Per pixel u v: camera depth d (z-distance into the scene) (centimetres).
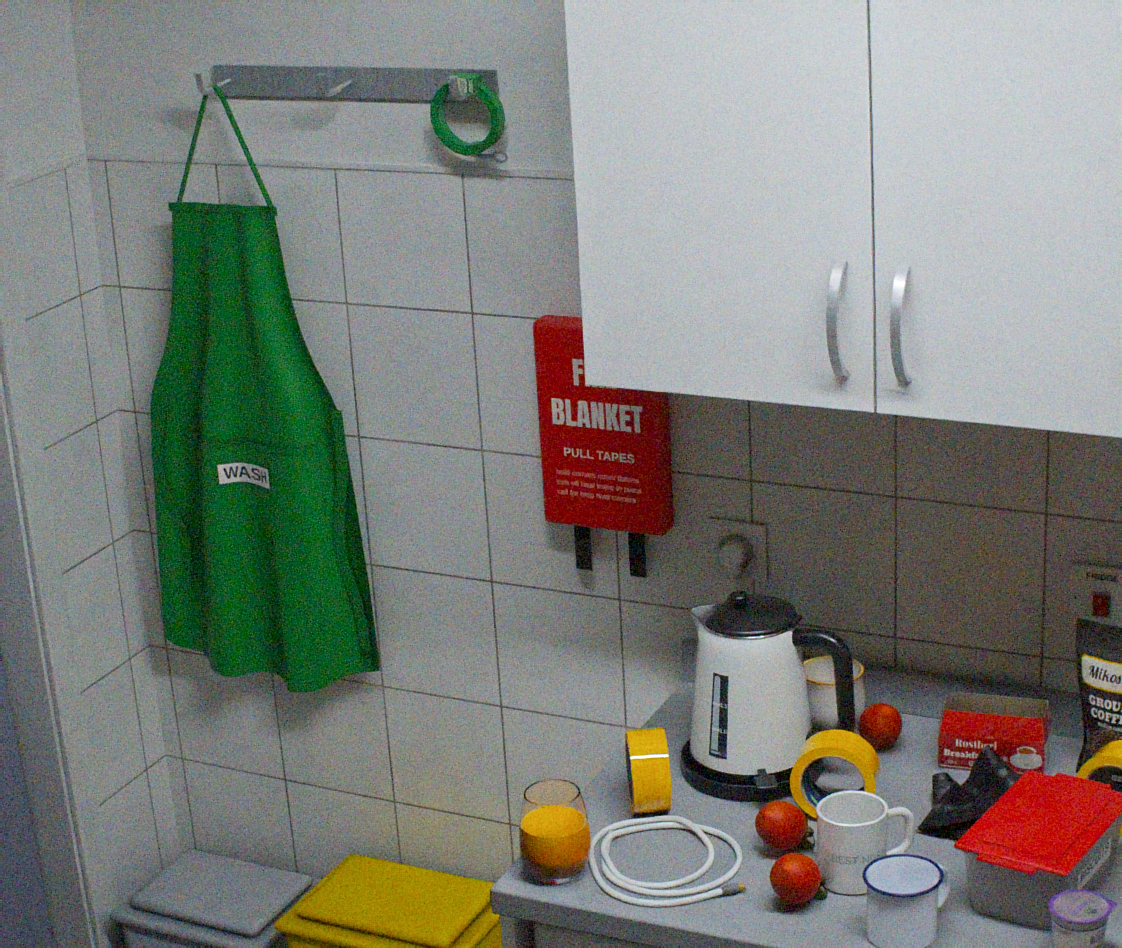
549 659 311.6
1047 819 239.6
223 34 300.1
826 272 239.6
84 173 317.5
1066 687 277.0
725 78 236.8
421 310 300.8
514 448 301.9
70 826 331.8
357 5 289.1
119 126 313.6
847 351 241.7
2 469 311.8
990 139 225.9
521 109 283.8
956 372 236.7
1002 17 220.6
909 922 231.5
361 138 296.1
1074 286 227.3
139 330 324.3
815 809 260.6
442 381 303.3
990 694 279.7
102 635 333.9
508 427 301.1
